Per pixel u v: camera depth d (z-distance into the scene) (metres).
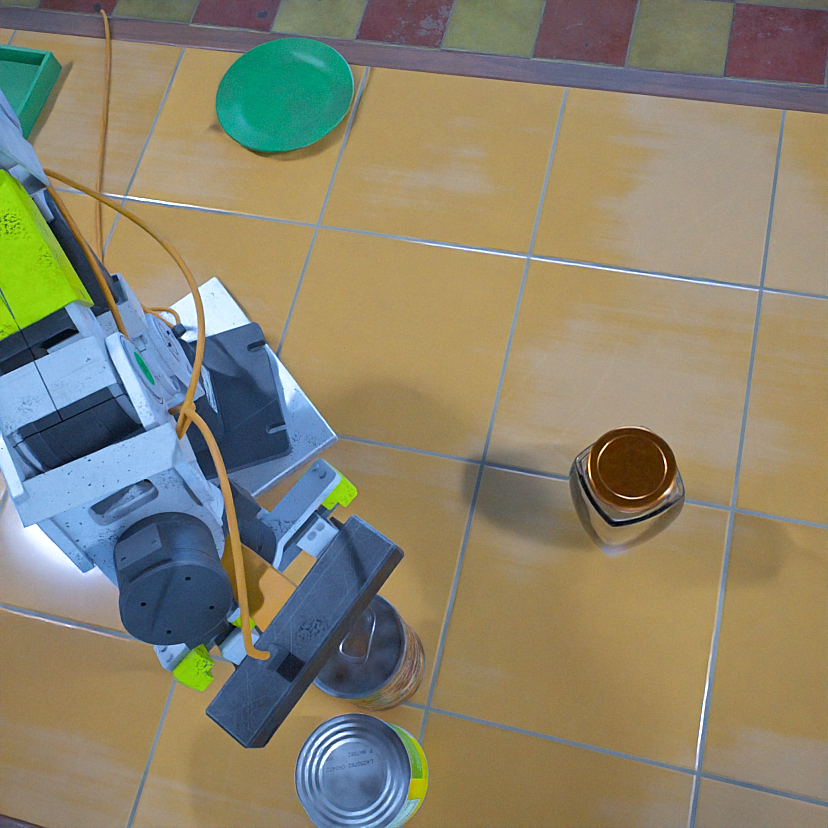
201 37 0.984
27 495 0.465
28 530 0.804
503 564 0.743
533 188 0.867
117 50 0.992
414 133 0.906
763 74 1.933
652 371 0.787
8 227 0.481
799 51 1.943
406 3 2.120
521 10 2.072
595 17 2.040
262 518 0.617
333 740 0.613
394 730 0.611
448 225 0.863
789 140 0.852
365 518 0.771
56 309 0.485
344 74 0.927
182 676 0.588
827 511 0.727
